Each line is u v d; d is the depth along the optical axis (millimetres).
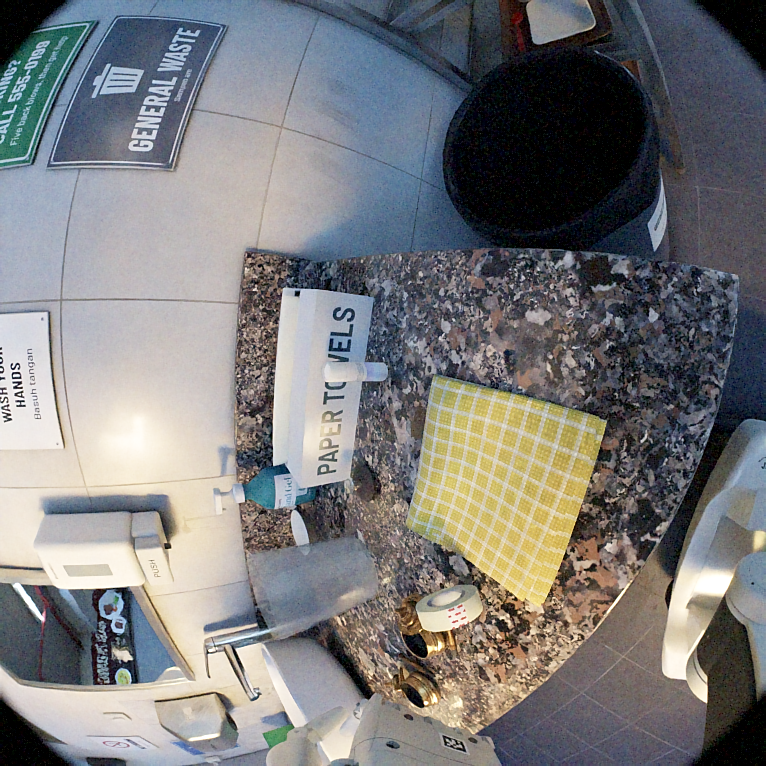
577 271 163
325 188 452
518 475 196
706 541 316
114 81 188
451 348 255
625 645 583
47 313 256
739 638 107
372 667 378
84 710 291
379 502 346
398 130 484
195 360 419
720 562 287
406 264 298
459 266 243
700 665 149
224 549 526
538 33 348
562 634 156
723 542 294
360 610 397
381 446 340
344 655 463
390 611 333
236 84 303
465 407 229
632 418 139
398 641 320
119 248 304
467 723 211
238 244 406
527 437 192
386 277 325
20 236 198
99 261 292
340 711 114
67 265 262
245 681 427
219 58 266
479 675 212
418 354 288
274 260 431
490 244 716
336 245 497
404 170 521
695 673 148
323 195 454
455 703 231
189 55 233
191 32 211
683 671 228
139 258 327
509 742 815
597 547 149
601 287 151
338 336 334
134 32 156
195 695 559
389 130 474
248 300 427
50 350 274
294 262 450
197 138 311
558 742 615
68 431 313
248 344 446
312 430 349
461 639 236
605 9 197
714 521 311
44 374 270
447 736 85
